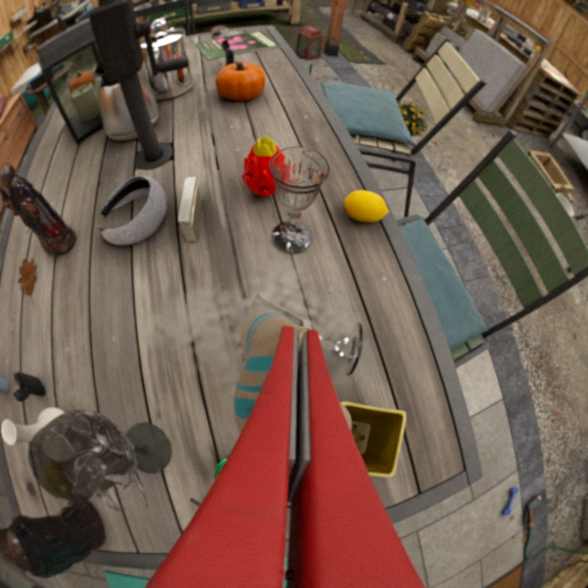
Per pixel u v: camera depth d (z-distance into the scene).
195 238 0.519
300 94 0.719
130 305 0.476
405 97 1.981
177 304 0.483
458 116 1.971
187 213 0.474
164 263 0.508
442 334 0.490
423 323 0.498
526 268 0.649
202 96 0.702
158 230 0.532
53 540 0.205
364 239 0.550
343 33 2.469
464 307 0.770
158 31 0.614
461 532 0.919
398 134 1.040
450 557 0.867
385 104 1.098
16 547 0.136
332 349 0.472
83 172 0.586
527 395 1.173
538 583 0.670
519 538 0.863
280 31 2.389
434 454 0.413
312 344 0.088
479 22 1.664
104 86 0.482
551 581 0.627
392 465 0.332
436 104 0.936
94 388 0.421
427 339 0.492
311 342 0.089
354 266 0.527
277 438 0.055
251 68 0.632
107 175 0.582
